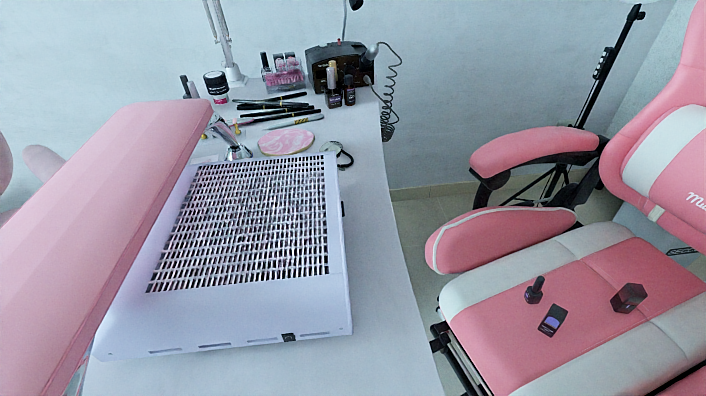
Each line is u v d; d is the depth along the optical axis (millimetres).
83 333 233
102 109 1187
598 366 570
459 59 1207
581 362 577
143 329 300
